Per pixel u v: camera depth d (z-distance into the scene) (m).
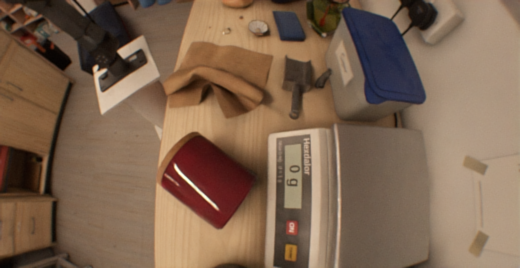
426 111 0.288
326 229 0.237
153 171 1.220
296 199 0.266
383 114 0.311
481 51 0.147
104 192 1.172
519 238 0.088
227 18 0.433
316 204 0.249
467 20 0.157
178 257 0.297
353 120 0.359
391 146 0.238
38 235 0.853
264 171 0.339
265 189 0.331
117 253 1.062
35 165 1.078
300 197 0.263
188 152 0.239
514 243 0.092
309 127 0.360
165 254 0.298
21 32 1.514
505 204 0.116
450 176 0.223
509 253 0.095
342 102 0.334
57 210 1.111
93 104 1.352
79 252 1.037
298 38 0.408
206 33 0.419
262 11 0.441
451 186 0.218
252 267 0.295
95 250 1.054
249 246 0.305
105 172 1.210
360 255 0.201
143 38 0.525
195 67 0.337
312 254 0.232
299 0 0.459
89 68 1.214
